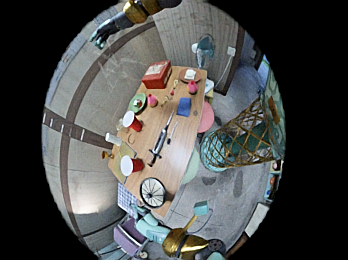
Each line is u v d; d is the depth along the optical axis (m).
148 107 0.473
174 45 0.572
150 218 0.110
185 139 0.353
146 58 0.525
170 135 0.381
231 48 0.249
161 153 0.372
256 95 0.577
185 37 0.431
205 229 0.493
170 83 0.472
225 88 0.729
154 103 0.426
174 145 0.362
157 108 0.448
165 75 0.429
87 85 0.220
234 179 0.570
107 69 0.291
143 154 0.402
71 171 0.191
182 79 0.431
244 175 0.515
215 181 0.663
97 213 0.355
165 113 0.421
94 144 0.363
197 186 0.721
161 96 0.463
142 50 0.442
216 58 0.475
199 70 0.431
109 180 0.529
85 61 0.139
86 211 0.239
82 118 0.252
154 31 0.404
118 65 0.345
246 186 0.454
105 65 0.266
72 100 0.161
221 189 0.606
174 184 0.316
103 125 0.407
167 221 0.689
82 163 0.280
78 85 0.167
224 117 0.792
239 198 0.454
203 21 0.182
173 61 0.800
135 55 0.416
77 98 0.188
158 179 0.344
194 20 0.211
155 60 0.635
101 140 0.413
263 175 0.317
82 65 0.135
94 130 0.349
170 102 0.430
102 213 0.419
